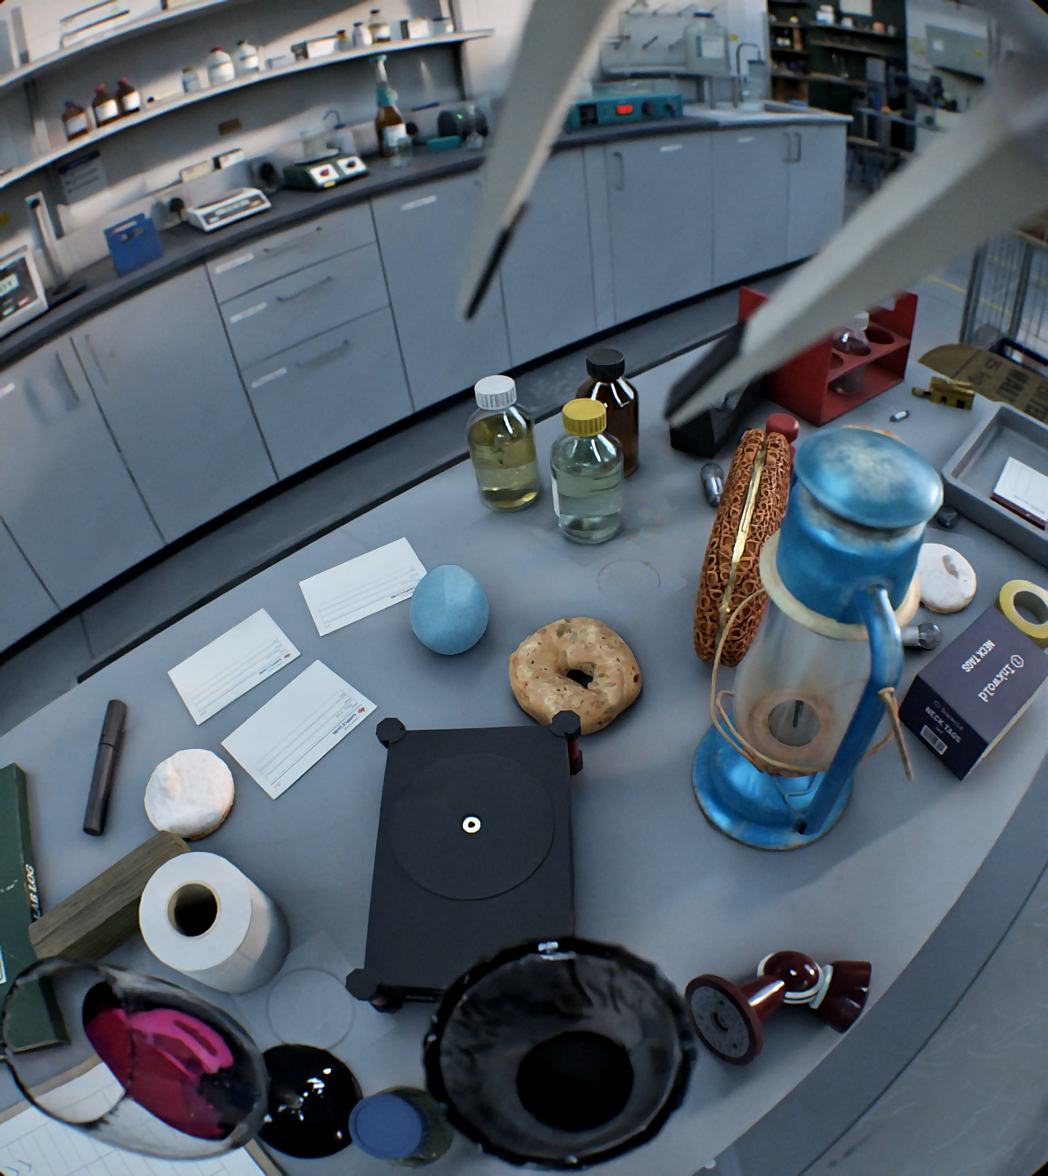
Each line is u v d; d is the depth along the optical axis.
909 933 0.341
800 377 0.691
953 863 0.366
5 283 1.314
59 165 1.518
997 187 0.068
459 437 2.303
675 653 0.519
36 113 1.326
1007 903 1.028
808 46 5.997
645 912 0.384
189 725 0.514
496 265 0.131
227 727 0.510
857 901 0.364
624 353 2.617
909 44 4.945
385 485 2.160
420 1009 0.352
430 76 2.118
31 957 0.350
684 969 0.354
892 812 0.402
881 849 0.385
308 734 0.499
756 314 0.131
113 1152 0.261
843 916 0.359
